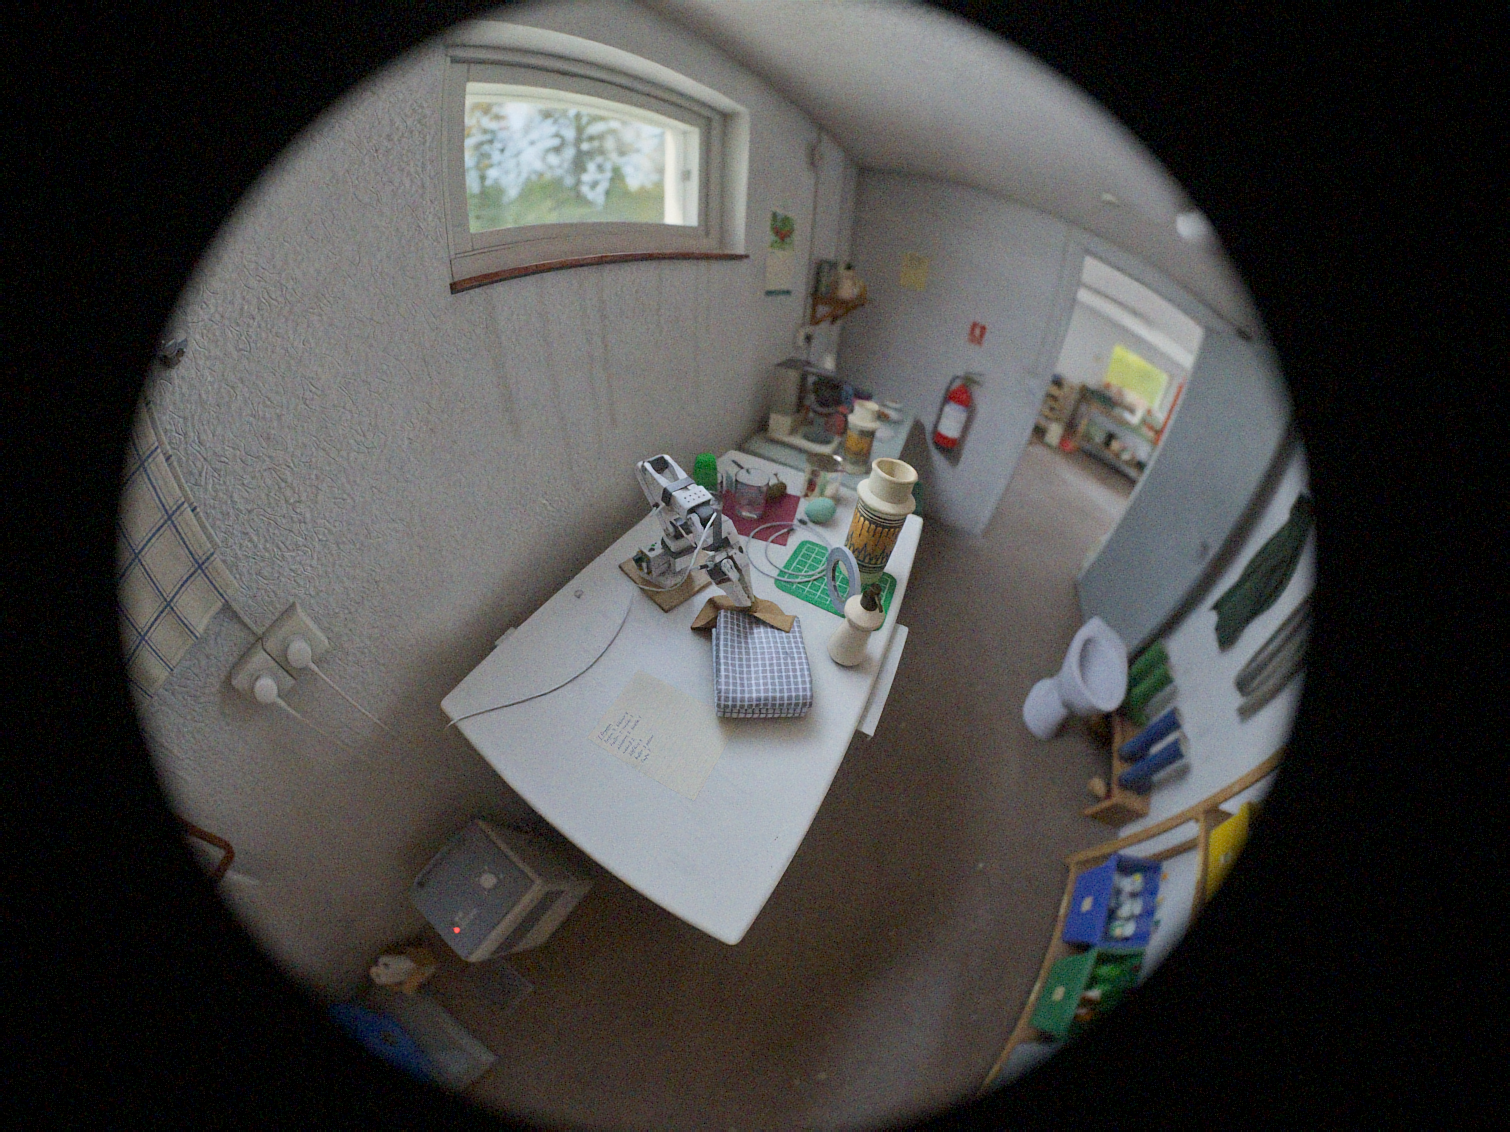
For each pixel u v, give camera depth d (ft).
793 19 0.691
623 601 2.421
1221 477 2.107
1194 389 2.573
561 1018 1.810
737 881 1.296
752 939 2.718
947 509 7.611
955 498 7.351
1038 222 3.125
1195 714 2.230
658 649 2.175
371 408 1.205
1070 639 5.395
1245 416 1.415
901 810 3.708
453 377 1.522
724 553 1.958
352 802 1.512
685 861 1.359
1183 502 3.063
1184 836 1.378
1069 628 5.585
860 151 3.384
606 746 1.741
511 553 2.372
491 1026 1.495
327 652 1.318
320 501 1.125
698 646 2.200
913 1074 1.073
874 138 2.762
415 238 0.949
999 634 5.572
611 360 2.423
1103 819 2.858
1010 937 2.179
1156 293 2.398
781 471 3.599
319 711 1.291
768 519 3.044
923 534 7.446
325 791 1.310
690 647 2.193
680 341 2.949
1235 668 1.676
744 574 2.032
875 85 1.438
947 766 4.053
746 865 1.351
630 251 2.310
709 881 1.295
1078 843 2.805
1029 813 3.353
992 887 2.758
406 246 0.939
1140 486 4.424
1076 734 4.041
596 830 1.433
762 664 1.871
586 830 1.428
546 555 2.681
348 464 1.203
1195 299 1.757
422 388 1.399
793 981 2.320
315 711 1.265
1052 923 2.099
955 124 1.682
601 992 2.147
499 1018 1.614
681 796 1.584
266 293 0.499
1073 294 3.532
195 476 0.495
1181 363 6.920
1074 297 3.555
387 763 1.791
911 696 4.848
